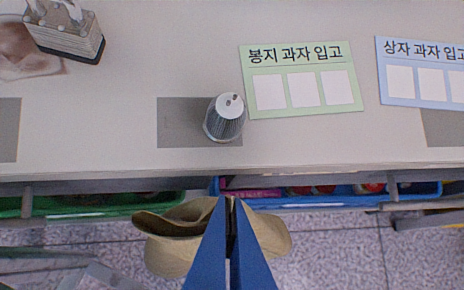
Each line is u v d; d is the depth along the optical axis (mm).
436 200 478
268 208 1024
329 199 822
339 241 1233
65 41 337
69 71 366
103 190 470
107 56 375
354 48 416
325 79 400
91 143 350
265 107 382
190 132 366
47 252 713
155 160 354
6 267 501
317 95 393
